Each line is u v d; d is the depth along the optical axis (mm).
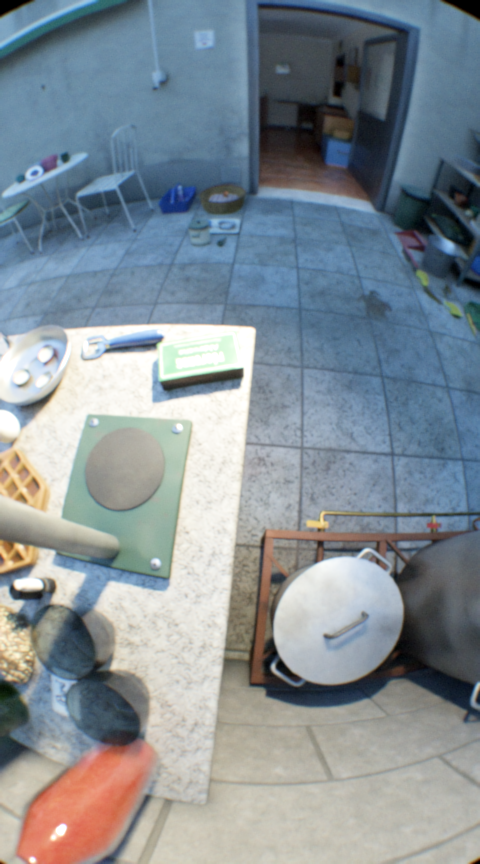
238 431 379
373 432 1243
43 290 1749
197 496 348
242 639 939
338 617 522
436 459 1186
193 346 403
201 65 977
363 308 1545
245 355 426
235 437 376
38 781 131
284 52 2213
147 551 312
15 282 1857
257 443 1239
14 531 149
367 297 1588
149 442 361
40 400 409
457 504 1098
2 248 2232
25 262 1981
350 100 2216
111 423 375
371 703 500
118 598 301
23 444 380
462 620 385
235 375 402
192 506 344
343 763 271
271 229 1905
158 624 290
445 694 445
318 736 378
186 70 1017
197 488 352
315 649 501
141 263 1769
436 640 449
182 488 345
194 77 1090
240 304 1560
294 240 1840
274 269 1685
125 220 2098
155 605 299
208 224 1698
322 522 834
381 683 621
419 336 1470
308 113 3656
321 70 2528
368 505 1121
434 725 320
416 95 898
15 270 1946
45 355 432
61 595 299
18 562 299
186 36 675
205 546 325
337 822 126
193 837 109
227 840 108
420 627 519
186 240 1864
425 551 698
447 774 156
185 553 322
